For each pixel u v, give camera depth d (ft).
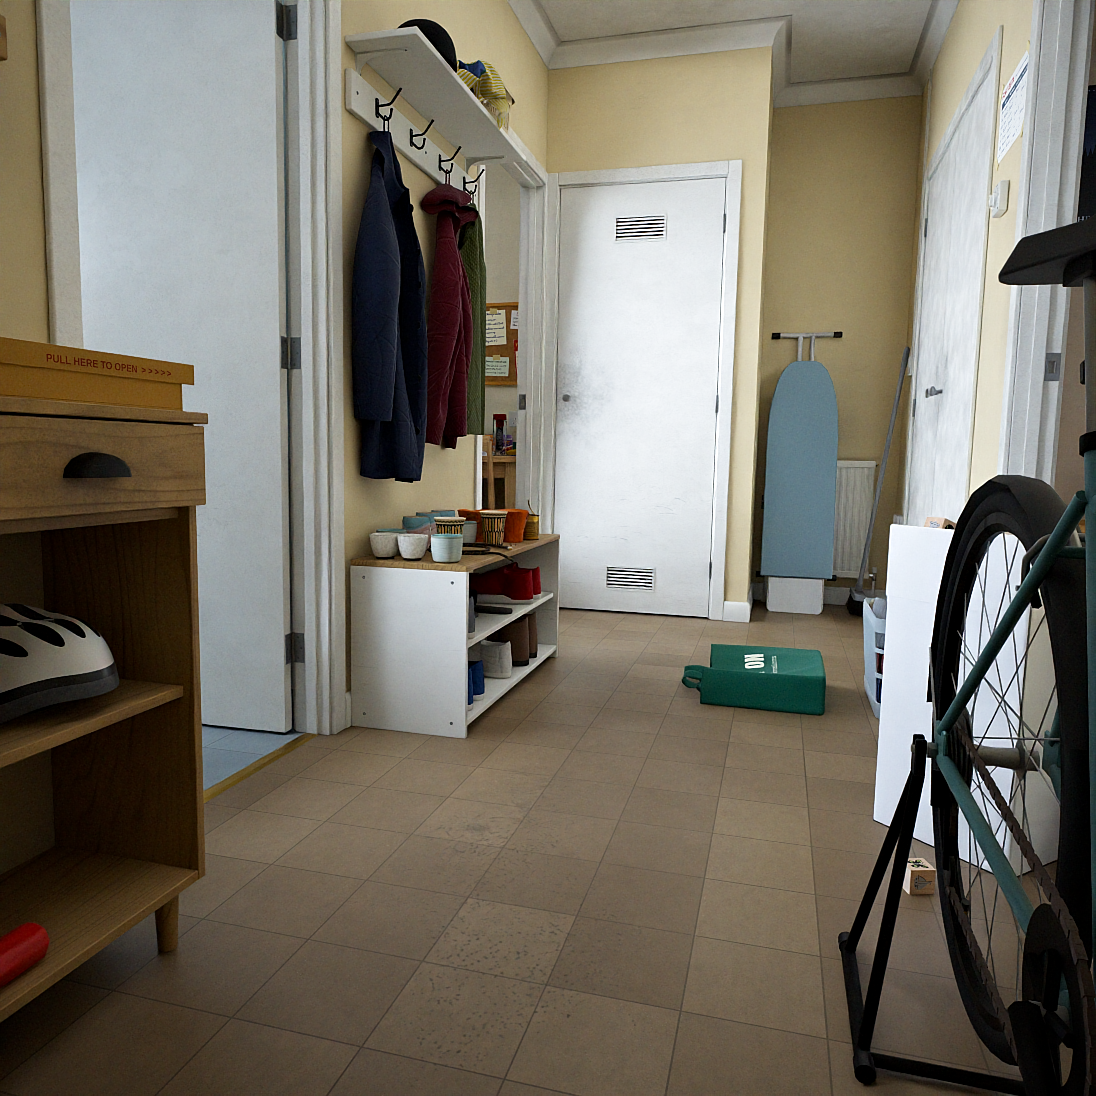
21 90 4.121
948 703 4.465
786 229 14.142
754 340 12.362
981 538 3.829
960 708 3.369
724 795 6.179
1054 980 2.233
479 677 7.875
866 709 8.386
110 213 7.173
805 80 13.555
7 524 3.111
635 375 12.883
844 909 4.640
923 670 5.420
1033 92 7.007
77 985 3.861
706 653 10.663
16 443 2.992
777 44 12.181
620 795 6.143
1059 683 2.619
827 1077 3.374
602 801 6.030
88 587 4.185
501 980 3.957
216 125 6.861
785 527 13.750
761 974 4.040
